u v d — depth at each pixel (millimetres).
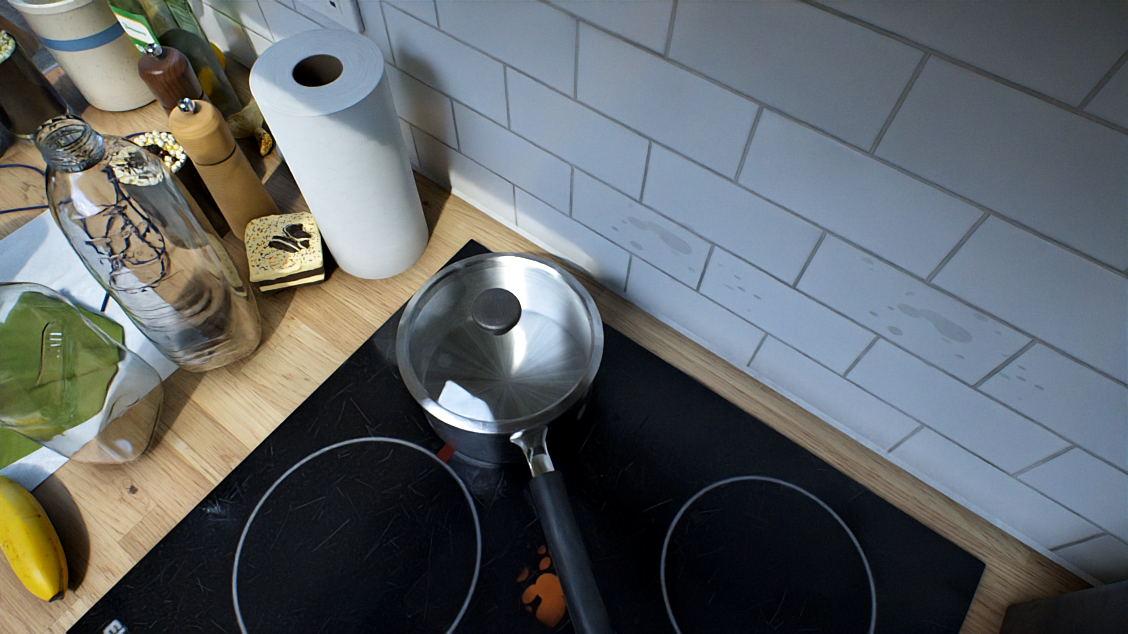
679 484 599
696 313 650
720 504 590
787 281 535
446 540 572
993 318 436
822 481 602
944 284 441
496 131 640
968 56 332
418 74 653
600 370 657
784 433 631
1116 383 414
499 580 556
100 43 767
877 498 594
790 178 458
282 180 789
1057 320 408
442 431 579
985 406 498
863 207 437
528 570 560
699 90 452
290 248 678
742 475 604
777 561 566
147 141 667
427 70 638
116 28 771
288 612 542
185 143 613
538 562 564
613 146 549
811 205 463
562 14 480
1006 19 311
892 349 516
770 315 580
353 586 552
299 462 607
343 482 597
